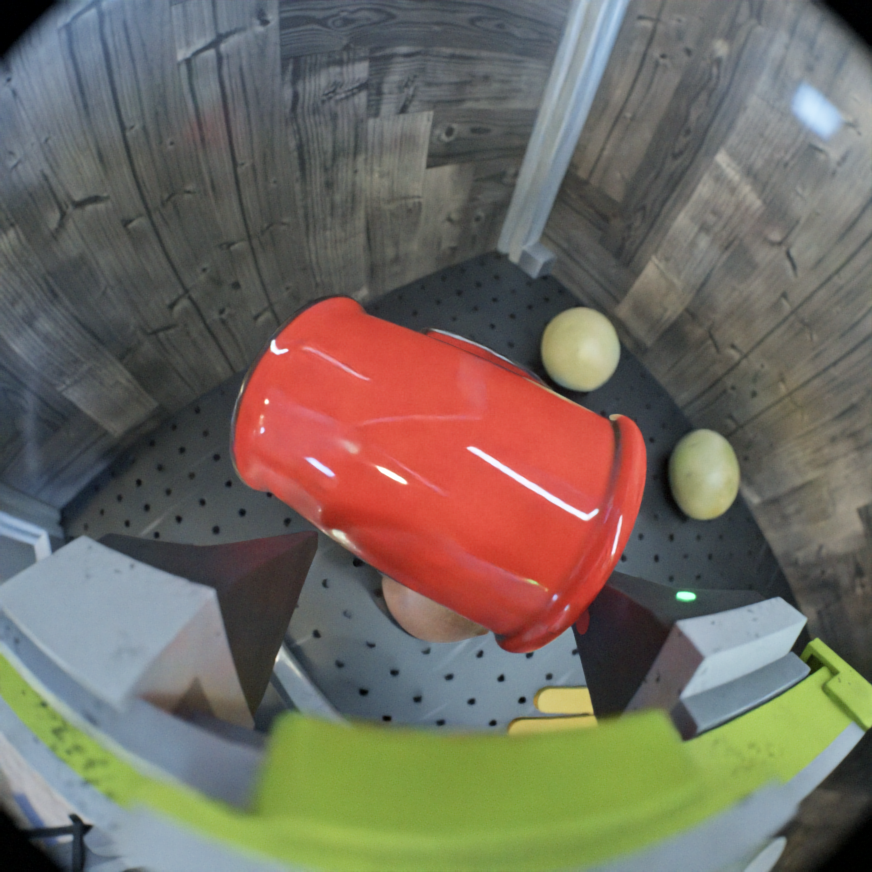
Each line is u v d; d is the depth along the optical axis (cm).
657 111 15.7
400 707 18.9
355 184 20.0
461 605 9.6
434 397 9.3
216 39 6.2
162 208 12.4
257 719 15.1
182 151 10.6
